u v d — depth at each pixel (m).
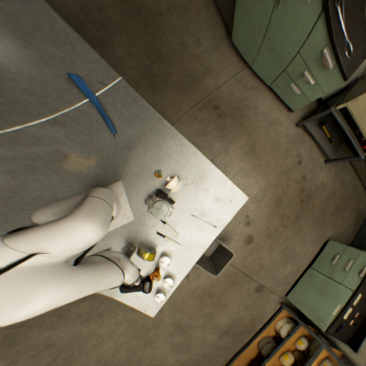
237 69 1.599
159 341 1.670
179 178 0.812
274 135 1.889
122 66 1.250
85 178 0.637
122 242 0.731
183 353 1.804
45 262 0.310
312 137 2.090
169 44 1.345
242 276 1.973
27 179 0.596
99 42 1.211
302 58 1.188
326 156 2.213
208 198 0.882
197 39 1.419
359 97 1.175
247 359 2.059
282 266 2.164
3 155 0.581
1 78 0.573
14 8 0.579
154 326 1.630
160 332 1.664
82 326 1.390
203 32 1.433
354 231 2.644
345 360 1.556
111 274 0.399
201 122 1.571
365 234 2.801
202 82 1.490
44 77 0.590
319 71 1.185
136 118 0.678
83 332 1.401
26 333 1.299
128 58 1.259
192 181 0.839
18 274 0.291
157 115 0.713
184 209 0.843
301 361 1.696
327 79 1.197
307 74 1.247
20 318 0.290
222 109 1.625
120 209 0.683
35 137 0.591
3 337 1.273
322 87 1.284
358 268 1.659
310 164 2.124
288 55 1.232
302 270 2.303
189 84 1.446
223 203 0.915
